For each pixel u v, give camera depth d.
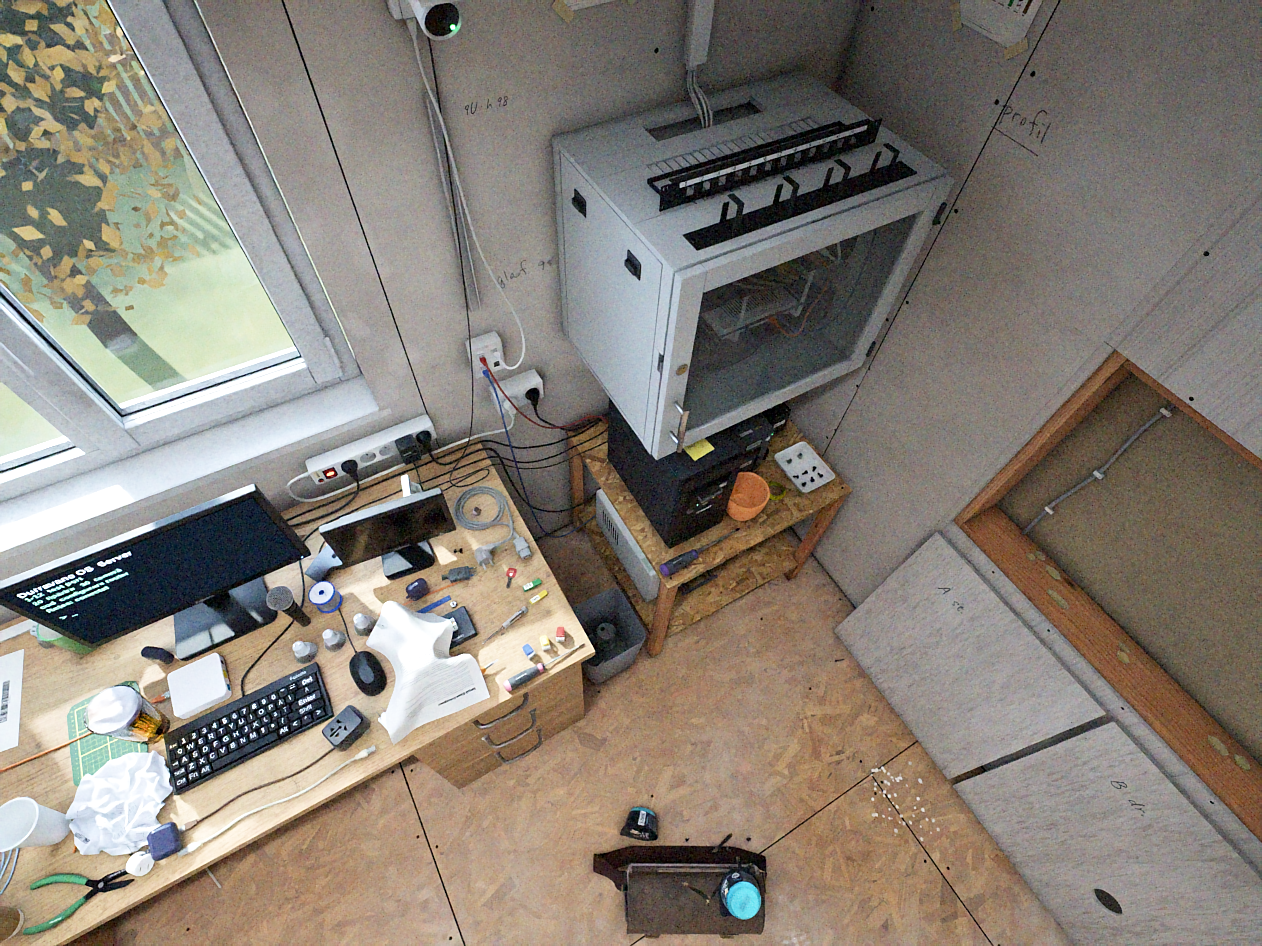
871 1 1.296
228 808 1.206
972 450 1.531
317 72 0.928
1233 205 0.931
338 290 1.206
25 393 1.181
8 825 1.115
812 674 2.139
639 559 1.960
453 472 1.639
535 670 1.350
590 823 1.874
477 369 1.499
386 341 1.351
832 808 1.918
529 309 1.489
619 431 1.661
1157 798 1.439
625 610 2.018
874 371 1.713
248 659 1.360
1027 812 1.753
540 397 1.681
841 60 1.403
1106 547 1.476
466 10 0.965
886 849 1.864
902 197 1.125
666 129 1.291
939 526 1.733
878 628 2.032
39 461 1.320
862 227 1.125
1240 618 1.282
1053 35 1.043
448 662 1.287
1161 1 0.911
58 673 1.330
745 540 1.730
